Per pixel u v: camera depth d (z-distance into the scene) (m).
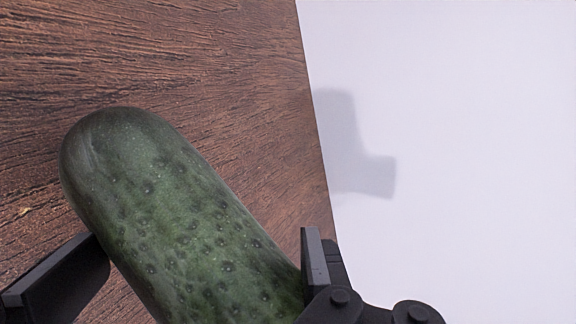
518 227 0.387
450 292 0.455
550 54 0.328
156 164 0.113
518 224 0.386
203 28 0.296
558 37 0.321
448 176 0.412
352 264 0.531
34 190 0.179
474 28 0.354
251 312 0.099
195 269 0.101
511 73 0.348
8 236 0.168
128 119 0.117
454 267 0.442
